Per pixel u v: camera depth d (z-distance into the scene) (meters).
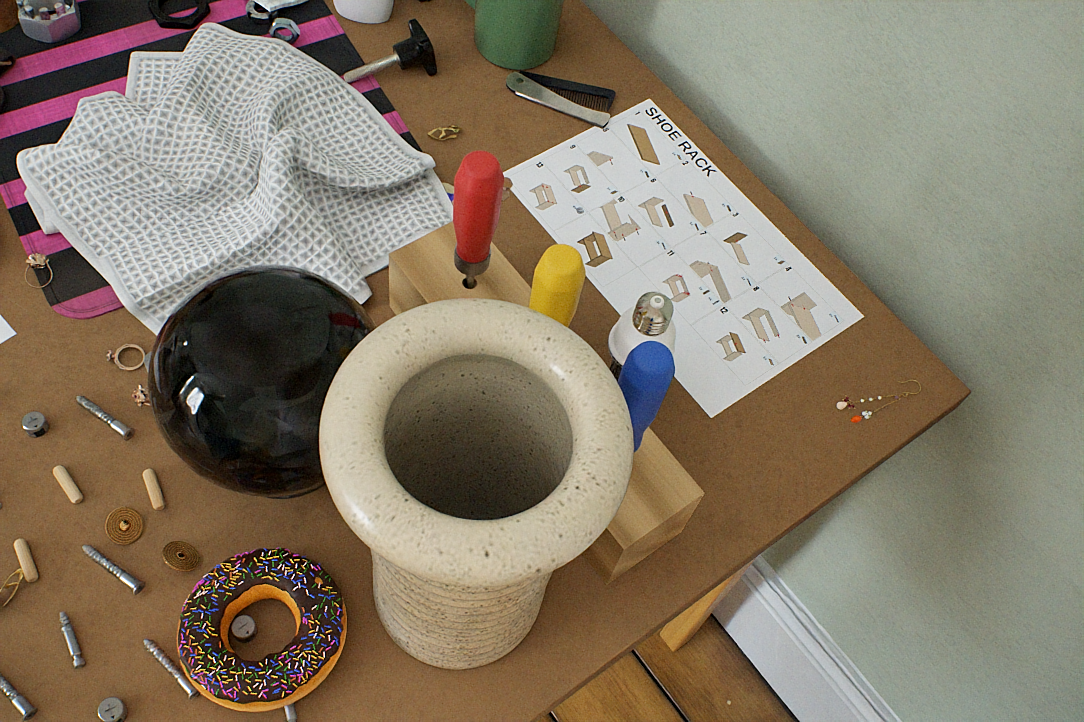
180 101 0.870
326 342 0.644
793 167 0.952
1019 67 0.719
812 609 1.319
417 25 0.946
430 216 0.874
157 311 0.811
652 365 0.610
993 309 0.843
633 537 0.693
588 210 0.910
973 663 1.097
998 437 0.908
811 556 1.258
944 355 0.913
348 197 0.882
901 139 0.835
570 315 0.673
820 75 0.872
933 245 0.862
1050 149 0.731
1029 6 0.691
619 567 0.727
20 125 0.886
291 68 0.930
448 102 0.954
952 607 1.080
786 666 1.404
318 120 0.913
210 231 0.840
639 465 0.719
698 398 0.830
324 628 0.677
